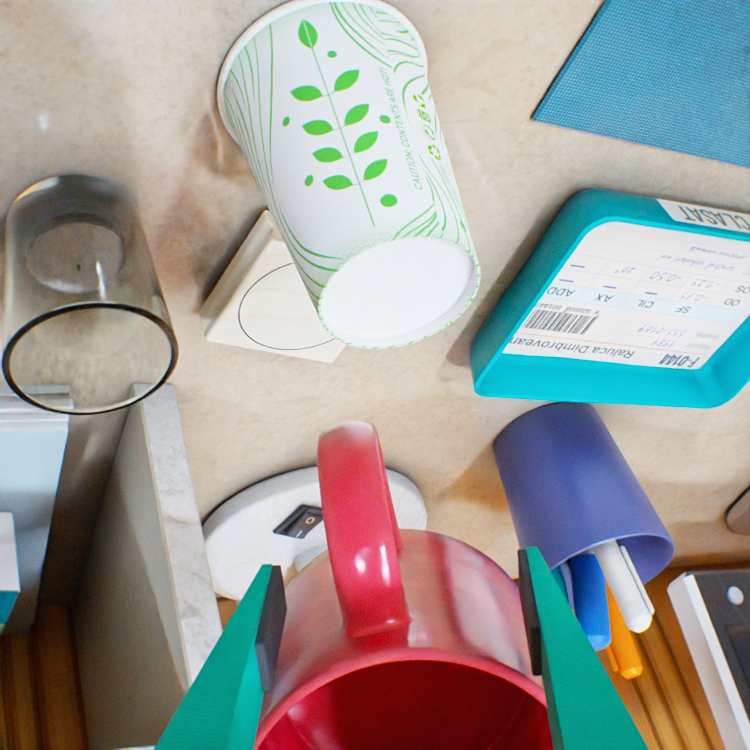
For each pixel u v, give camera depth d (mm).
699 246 554
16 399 511
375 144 357
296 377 563
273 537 641
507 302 541
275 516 625
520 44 432
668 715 805
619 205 496
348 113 364
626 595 563
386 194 346
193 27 389
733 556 896
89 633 633
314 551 658
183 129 424
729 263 571
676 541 843
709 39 450
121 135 418
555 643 213
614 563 577
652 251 547
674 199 529
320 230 351
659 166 508
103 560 599
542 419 636
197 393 553
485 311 560
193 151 433
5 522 545
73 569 655
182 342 520
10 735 636
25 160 416
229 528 629
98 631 609
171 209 454
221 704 203
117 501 569
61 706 655
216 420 575
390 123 364
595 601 596
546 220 518
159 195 447
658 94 467
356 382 579
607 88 458
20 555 584
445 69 433
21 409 506
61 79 392
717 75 467
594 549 589
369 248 338
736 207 545
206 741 193
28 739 635
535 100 457
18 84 389
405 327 381
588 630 587
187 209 456
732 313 608
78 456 569
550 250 511
